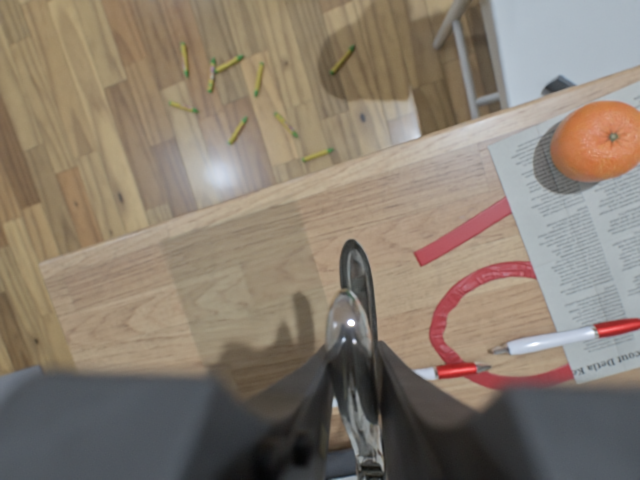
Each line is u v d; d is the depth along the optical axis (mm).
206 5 1065
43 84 1178
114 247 390
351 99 1040
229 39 1069
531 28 551
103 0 1110
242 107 1090
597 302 323
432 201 334
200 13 1071
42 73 1173
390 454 102
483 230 330
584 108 273
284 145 1087
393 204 339
